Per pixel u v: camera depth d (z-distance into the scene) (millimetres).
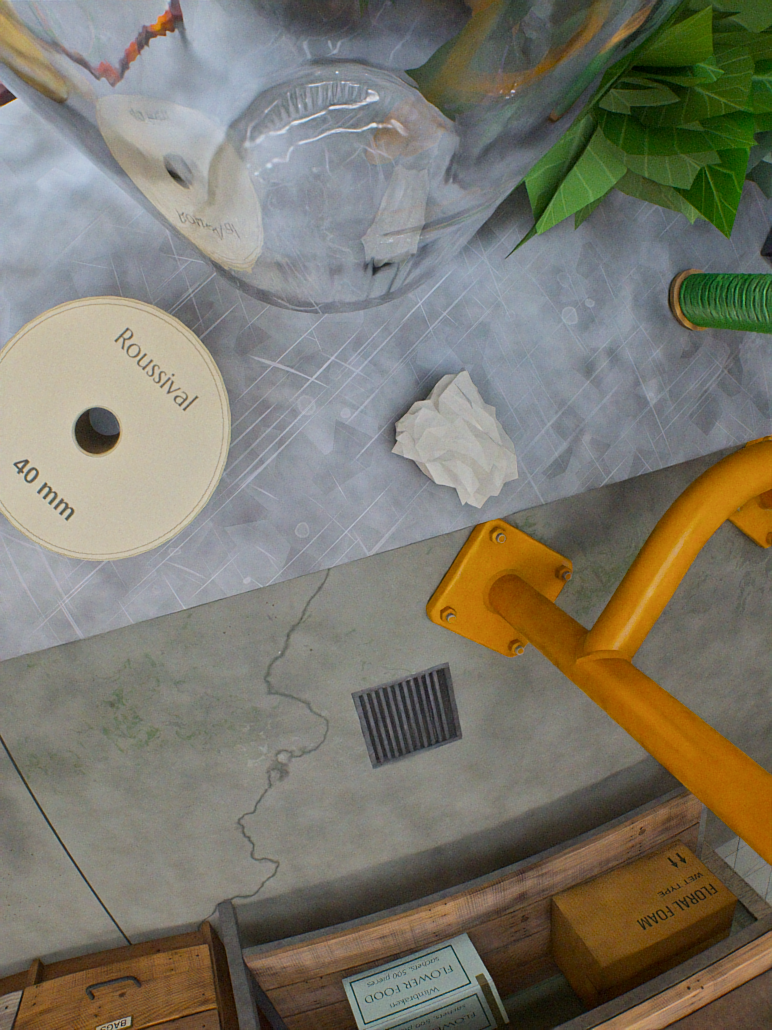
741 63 168
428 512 307
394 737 1428
